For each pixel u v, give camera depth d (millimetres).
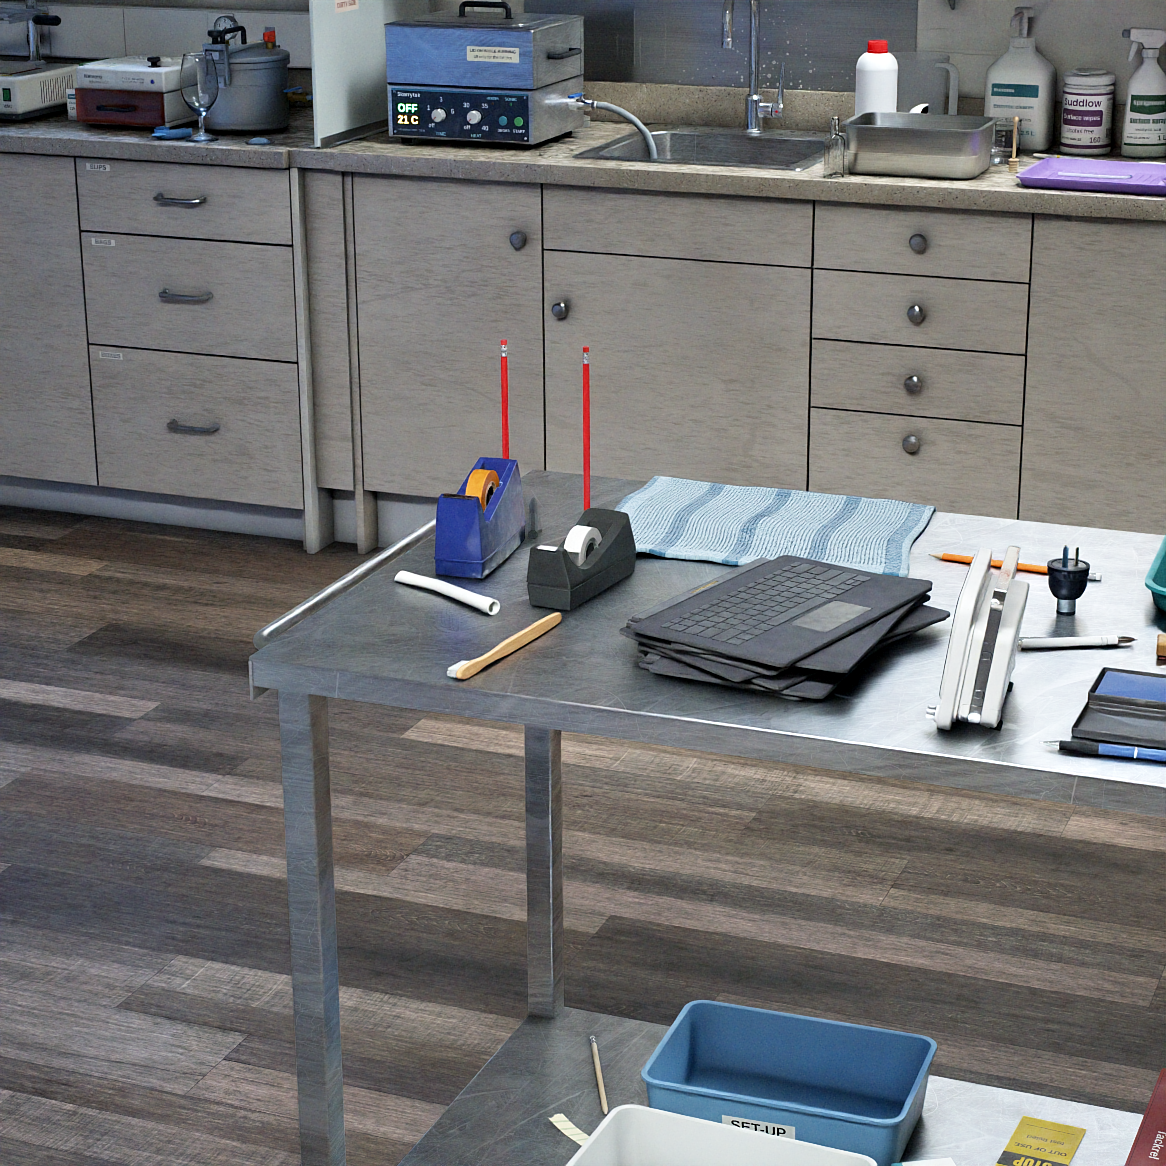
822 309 5044
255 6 5964
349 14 5408
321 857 2481
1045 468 4969
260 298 5483
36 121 5770
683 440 5246
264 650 2408
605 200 5149
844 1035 2962
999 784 2141
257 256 5454
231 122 5523
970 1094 2971
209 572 5510
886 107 5148
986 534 2745
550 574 2501
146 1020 3572
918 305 4966
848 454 5117
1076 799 2118
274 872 4039
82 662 4973
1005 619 2180
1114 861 4057
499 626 2469
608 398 5282
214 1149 3242
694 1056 3021
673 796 4319
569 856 4089
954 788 4344
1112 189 4754
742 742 2222
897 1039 2939
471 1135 2891
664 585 2586
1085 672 2336
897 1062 2946
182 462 5688
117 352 5665
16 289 5717
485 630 2459
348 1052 3480
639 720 2254
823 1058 2977
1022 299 4884
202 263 5511
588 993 3640
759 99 5478
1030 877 4002
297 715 2430
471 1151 2858
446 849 4118
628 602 2536
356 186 5355
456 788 4359
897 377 5028
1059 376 4902
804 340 5078
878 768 2179
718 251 5090
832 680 2292
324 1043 2539
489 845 4132
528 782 3062
